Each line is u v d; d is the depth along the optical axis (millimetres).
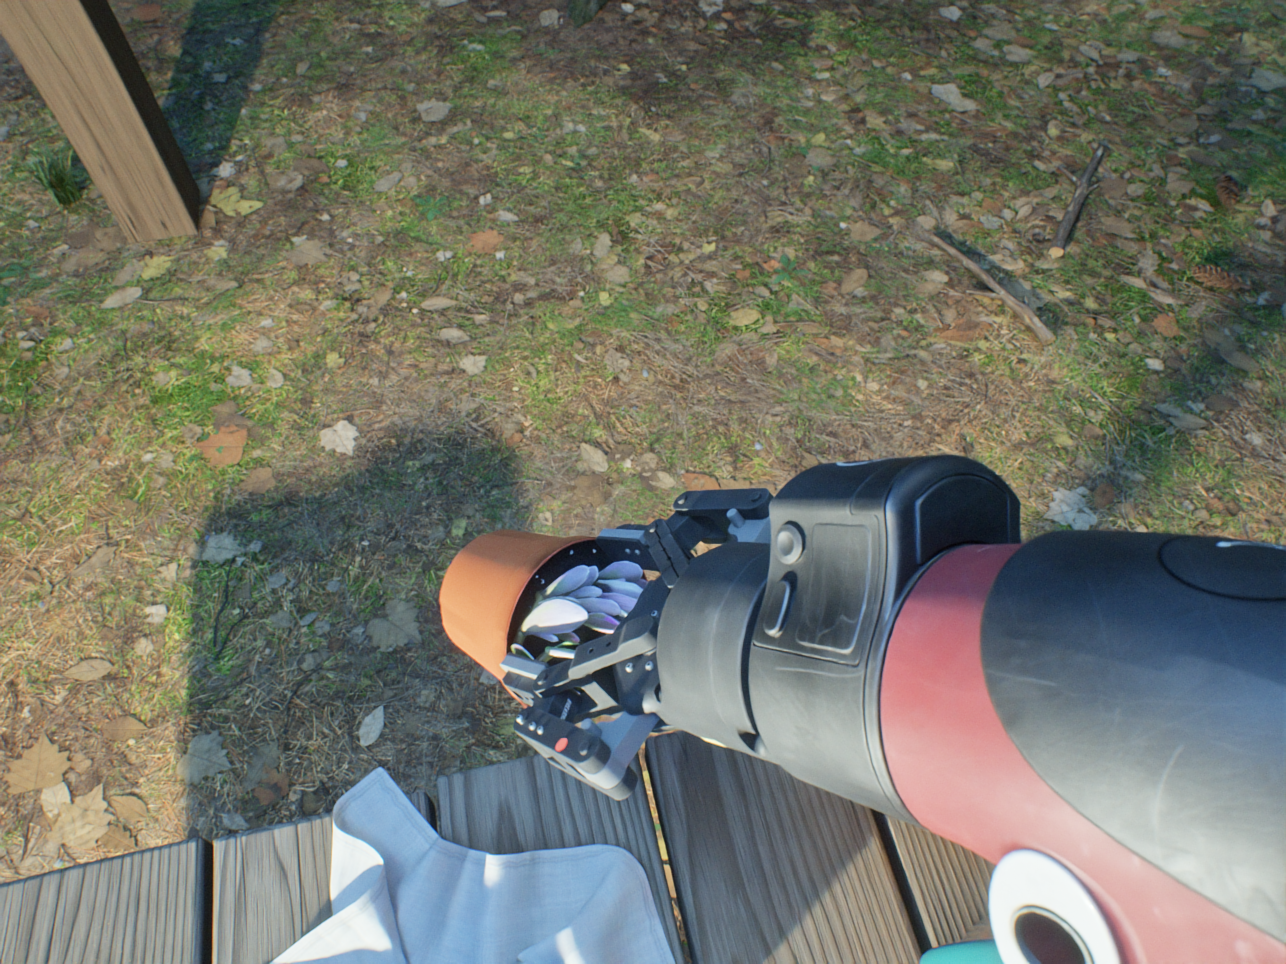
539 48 2357
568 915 594
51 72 1649
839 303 1903
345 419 1729
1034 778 206
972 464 274
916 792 241
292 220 2010
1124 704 189
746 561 318
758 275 1947
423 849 613
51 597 1529
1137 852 186
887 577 254
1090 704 194
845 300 1909
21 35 1595
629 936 578
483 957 562
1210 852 175
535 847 617
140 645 1484
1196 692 180
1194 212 2064
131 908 594
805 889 606
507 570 457
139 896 598
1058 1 2499
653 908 596
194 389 1761
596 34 2392
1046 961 232
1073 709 196
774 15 2450
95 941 585
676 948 586
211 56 2321
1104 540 225
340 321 1858
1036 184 2103
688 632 315
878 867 614
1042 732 201
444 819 626
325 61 2315
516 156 2135
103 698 1437
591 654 372
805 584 278
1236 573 195
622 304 1897
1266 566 195
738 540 389
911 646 240
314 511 1621
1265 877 170
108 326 1842
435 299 1892
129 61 1747
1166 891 188
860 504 261
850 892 605
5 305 1866
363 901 557
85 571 1552
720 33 2404
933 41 2397
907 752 238
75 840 1325
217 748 1397
